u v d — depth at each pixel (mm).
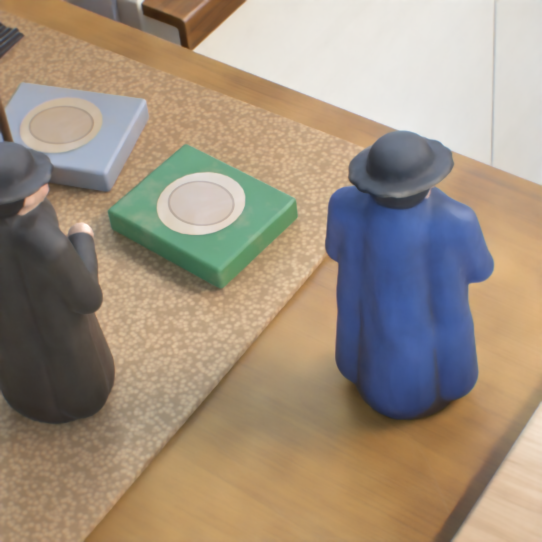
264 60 1078
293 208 749
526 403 671
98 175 775
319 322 715
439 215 597
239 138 803
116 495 653
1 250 612
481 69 1407
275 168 784
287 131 803
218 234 735
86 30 886
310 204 764
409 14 1241
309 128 803
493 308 711
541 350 691
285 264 737
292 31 1095
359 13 1169
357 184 589
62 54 866
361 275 628
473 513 616
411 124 1324
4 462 670
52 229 609
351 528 635
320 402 682
